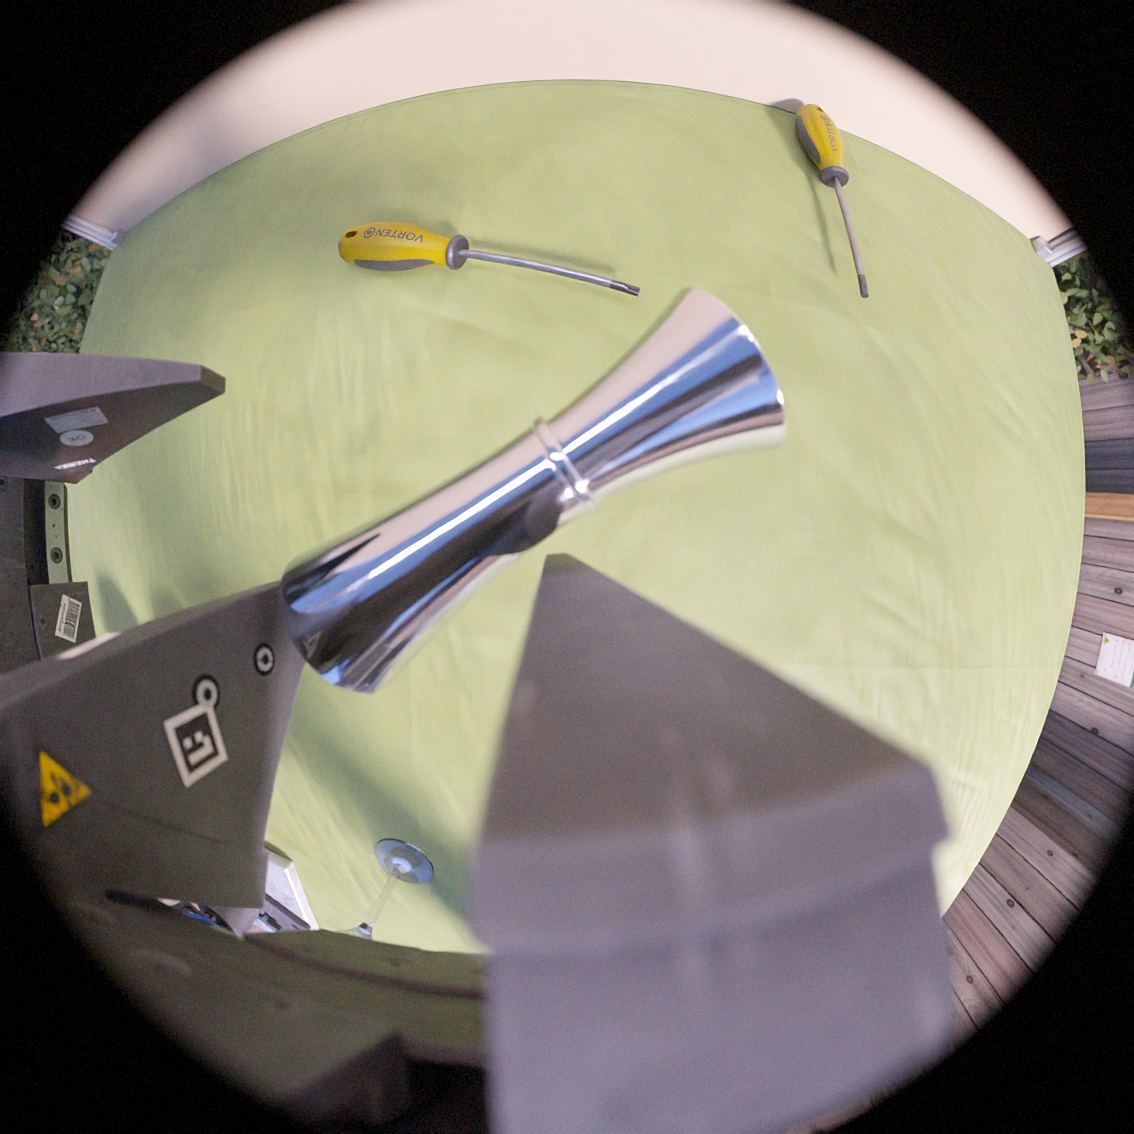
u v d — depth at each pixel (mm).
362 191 224
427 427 247
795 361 224
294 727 285
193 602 280
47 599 63
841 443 229
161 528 275
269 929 325
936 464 223
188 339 250
